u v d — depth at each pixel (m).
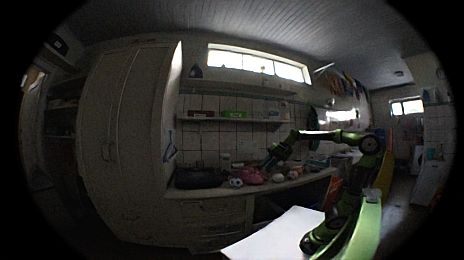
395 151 1.633
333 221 0.217
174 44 0.601
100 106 0.476
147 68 0.566
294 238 0.316
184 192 0.546
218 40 1.152
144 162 0.556
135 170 0.536
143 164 0.554
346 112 1.774
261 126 1.246
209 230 0.508
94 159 0.449
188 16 0.738
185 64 1.049
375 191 0.088
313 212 0.502
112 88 0.494
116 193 0.468
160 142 0.583
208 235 0.535
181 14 0.685
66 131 0.497
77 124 0.405
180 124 1.032
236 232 0.584
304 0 0.415
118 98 0.511
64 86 0.457
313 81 1.535
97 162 0.455
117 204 0.455
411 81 0.833
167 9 0.555
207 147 1.091
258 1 0.547
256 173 0.785
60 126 0.462
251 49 1.267
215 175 0.736
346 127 1.753
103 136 0.478
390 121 1.839
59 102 0.415
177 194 0.514
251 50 1.280
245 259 0.216
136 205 0.504
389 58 0.722
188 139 1.047
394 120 1.710
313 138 0.426
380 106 2.111
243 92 1.207
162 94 0.591
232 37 1.188
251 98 1.229
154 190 0.557
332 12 0.459
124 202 0.476
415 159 0.838
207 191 0.582
